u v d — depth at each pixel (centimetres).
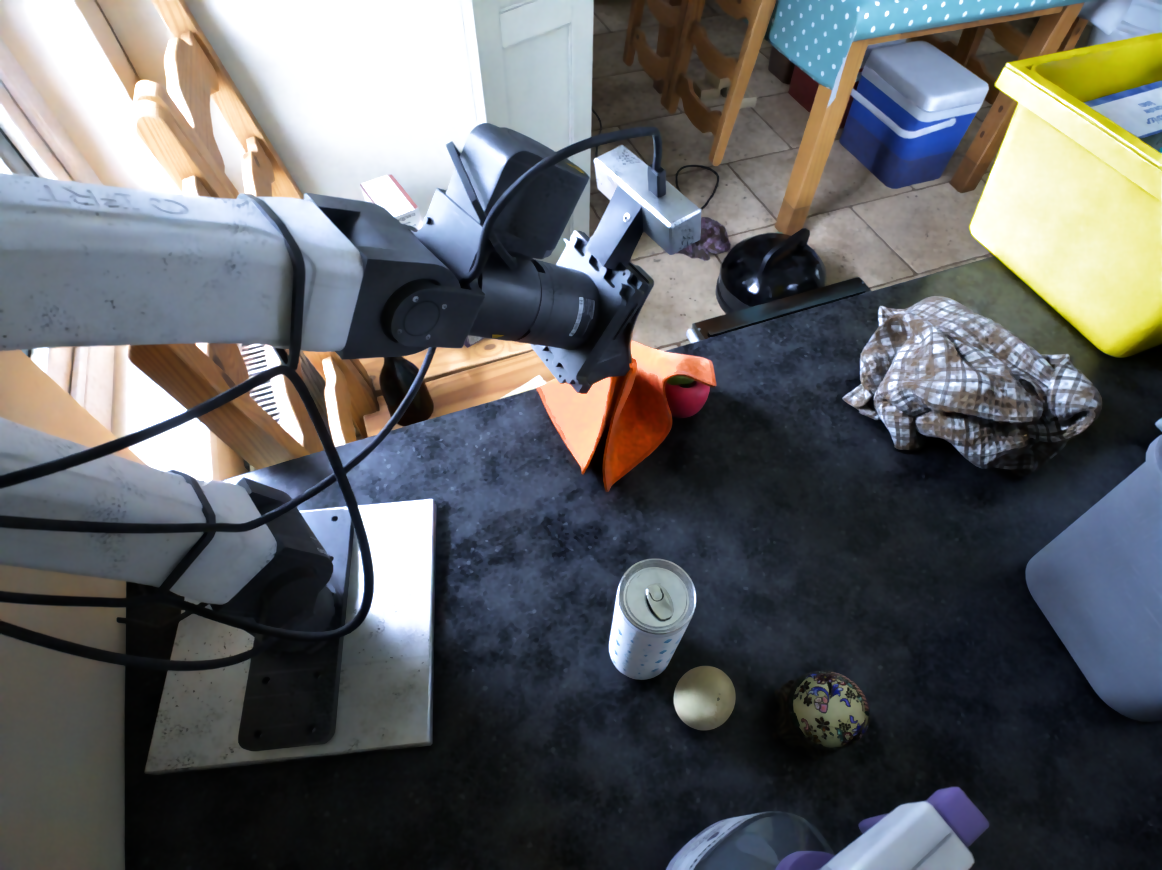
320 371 107.9
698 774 47.0
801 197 207.8
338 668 49.1
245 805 45.5
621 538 57.6
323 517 55.9
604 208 230.2
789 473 61.6
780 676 51.0
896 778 46.9
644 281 42.6
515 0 120.8
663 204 38.8
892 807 45.8
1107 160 60.5
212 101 109.3
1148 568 42.9
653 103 271.2
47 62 88.7
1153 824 45.1
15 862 35.0
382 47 112.5
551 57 135.1
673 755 47.7
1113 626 46.9
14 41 85.5
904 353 62.5
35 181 21.7
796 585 55.3
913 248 219.7
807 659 51.7
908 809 22.5
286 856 43.8
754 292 187.6
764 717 49.2
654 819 45.3
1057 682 50.8
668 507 59.5
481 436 63.7
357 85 116.0
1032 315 74.1
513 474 61.3
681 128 260.4
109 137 99.3
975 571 56.1
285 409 76.5
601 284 43.2
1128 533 43.8
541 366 127.4
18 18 83.7
